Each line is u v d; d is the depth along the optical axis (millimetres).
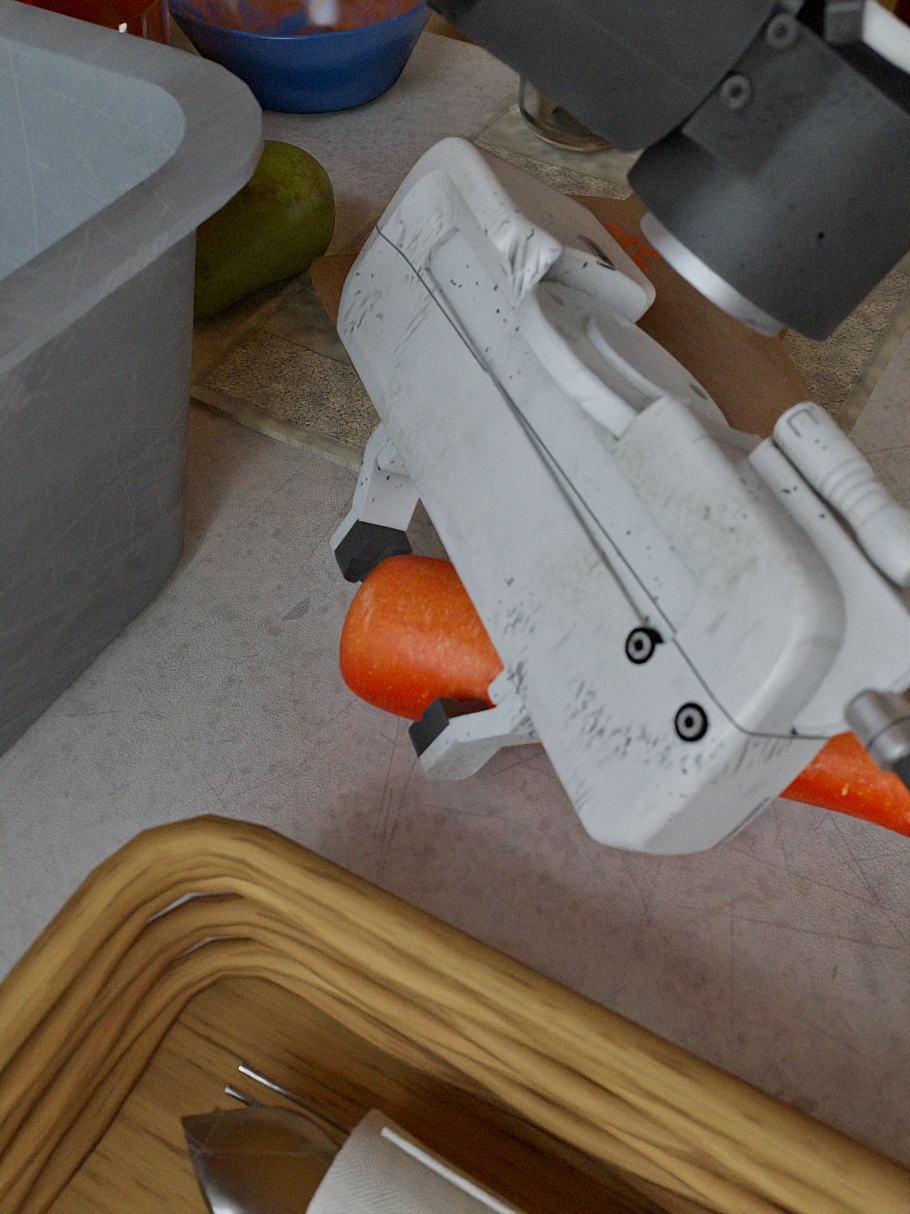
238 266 440
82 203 319
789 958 290
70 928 222
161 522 338
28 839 310
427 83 596
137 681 345
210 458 409
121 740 331
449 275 299
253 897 248
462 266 295
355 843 310
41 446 263
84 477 287
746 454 232
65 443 271
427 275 302
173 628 358
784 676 203
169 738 331
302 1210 225
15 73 303
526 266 267
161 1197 249
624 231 380
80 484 287
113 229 239
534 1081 233
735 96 202
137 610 353
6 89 308
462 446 280
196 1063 267
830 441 216
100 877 229
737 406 351
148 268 266
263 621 360
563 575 247
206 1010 275
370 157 547
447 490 282
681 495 224
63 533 291
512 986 215
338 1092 263
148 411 299
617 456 240
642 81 200
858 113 202
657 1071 205
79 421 272
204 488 399
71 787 321
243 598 366
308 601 366
